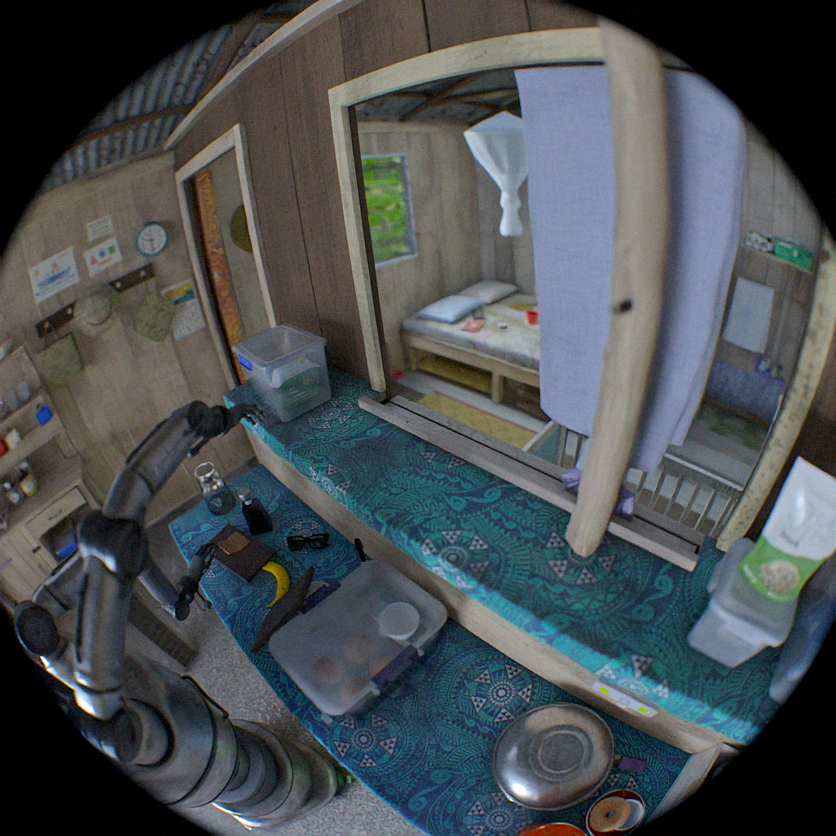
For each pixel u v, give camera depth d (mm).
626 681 510
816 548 317
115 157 1391
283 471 1388
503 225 2647
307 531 1275
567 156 559
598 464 577
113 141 1234
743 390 2717
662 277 404
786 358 2253
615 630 561
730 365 2725
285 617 817
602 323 706
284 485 1465
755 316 2266
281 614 848
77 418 1805
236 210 2123
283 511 1356
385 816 1026
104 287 1664
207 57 1009
